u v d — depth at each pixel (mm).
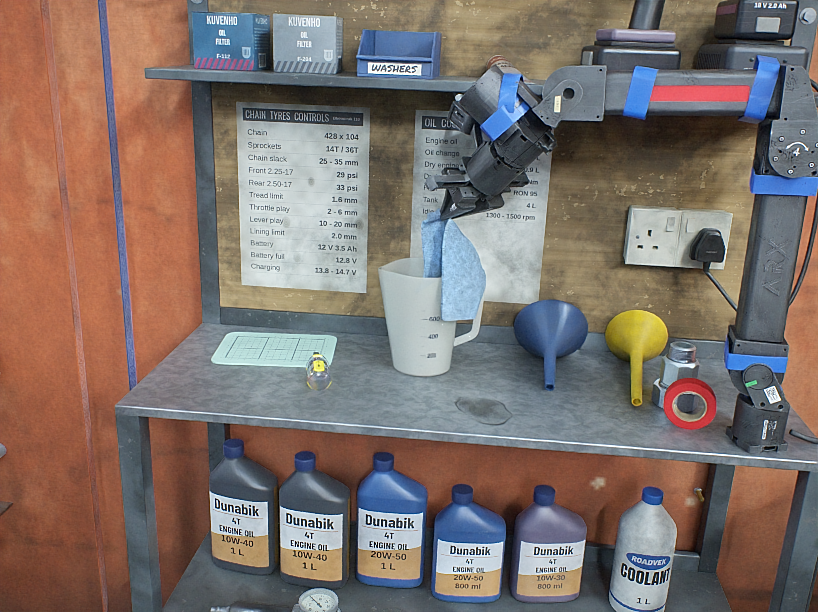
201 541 1536
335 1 1174
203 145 1261
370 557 1313
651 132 1184
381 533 1296
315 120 1231
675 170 1198
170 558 1556
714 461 979
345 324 1328
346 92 1213
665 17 1134
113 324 1413
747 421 979
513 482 1426
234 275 1324
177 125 1291
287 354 1224
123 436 1057
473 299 1135
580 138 1198
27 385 1470
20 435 1505
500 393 1123
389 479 1279
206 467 1484
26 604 1630
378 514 1285
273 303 1332
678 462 1381
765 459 971
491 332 1305
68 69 1281
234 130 1249
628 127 1186
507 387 1143
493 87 929
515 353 1271
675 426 1043
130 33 1254
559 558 1278
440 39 1143
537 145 942
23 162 1338
